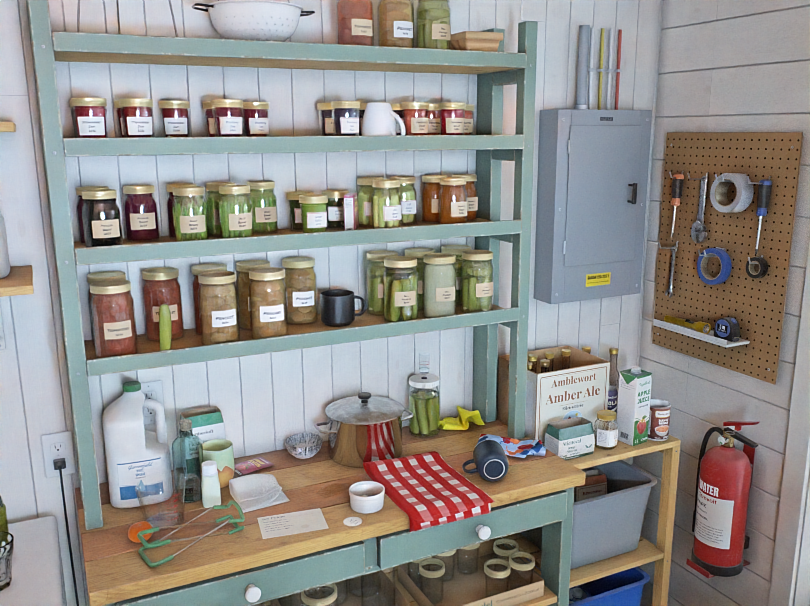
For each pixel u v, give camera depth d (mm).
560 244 2388
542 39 2324
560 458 2143
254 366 2131
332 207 2044
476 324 2117
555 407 2315
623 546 2421
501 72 2132
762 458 2324
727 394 2420
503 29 2158
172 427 2063
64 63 1778
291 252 2111
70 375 1684
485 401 2400
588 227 2417
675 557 2705
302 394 2212
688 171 2441
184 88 1904
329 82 2062
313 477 2033
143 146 1648
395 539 1838
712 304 2409
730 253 2325
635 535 2432
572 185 2357
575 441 2226
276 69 1993
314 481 2010
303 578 1748
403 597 2066
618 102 2496
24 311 1846
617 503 2349
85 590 2050
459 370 2434
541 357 2516
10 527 1843
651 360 2715
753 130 2232
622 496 2349
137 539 1701
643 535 2846
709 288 2413
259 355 2131
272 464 2099
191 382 2061
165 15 1851
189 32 1883
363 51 1819
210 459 1939
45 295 1859
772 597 2321
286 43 1737
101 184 1865
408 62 1875
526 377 2242
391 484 1967
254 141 1749
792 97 2109
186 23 1875
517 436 2271
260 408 2164
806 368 2135
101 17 1792
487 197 2265
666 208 2543
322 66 1942
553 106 2390
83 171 1841
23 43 1736
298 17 1813
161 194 1930
